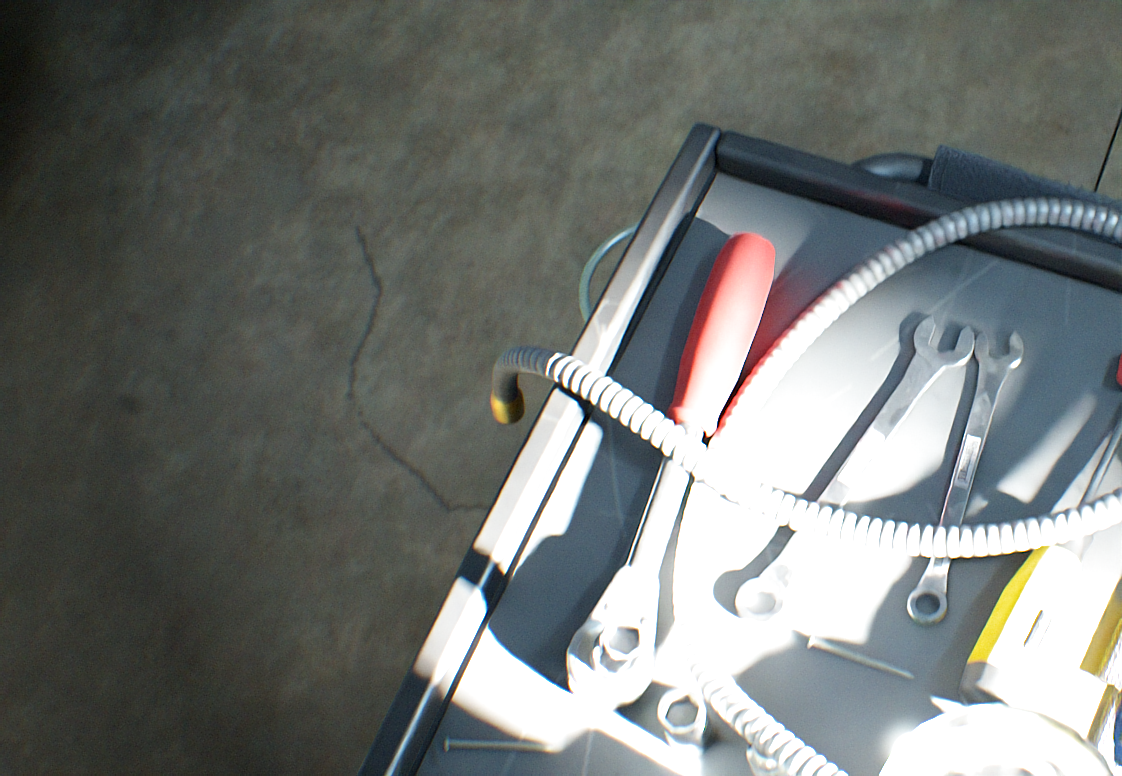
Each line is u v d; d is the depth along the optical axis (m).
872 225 0.807
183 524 1.699
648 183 1.979
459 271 1.900
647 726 0.660
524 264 1.908
